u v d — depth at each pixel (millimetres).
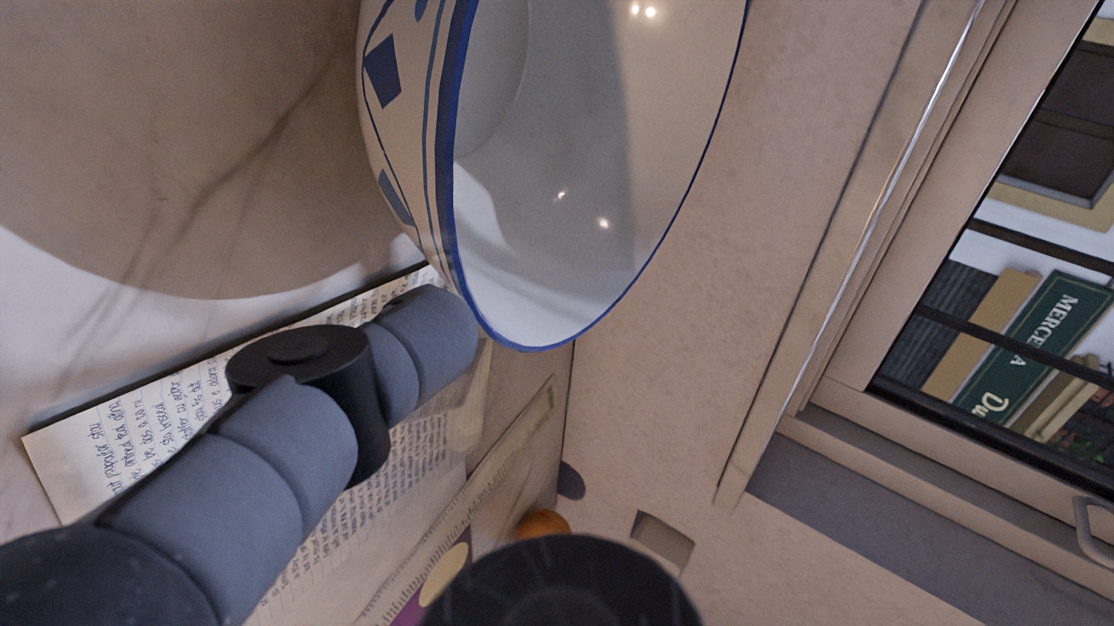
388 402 75
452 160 174
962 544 602
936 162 486
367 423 71
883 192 372
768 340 509
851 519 612
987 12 394
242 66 220
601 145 379
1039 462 582
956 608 550
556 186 374
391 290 338
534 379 580
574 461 781
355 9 249
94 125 189
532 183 366
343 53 253
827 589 635
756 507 630
